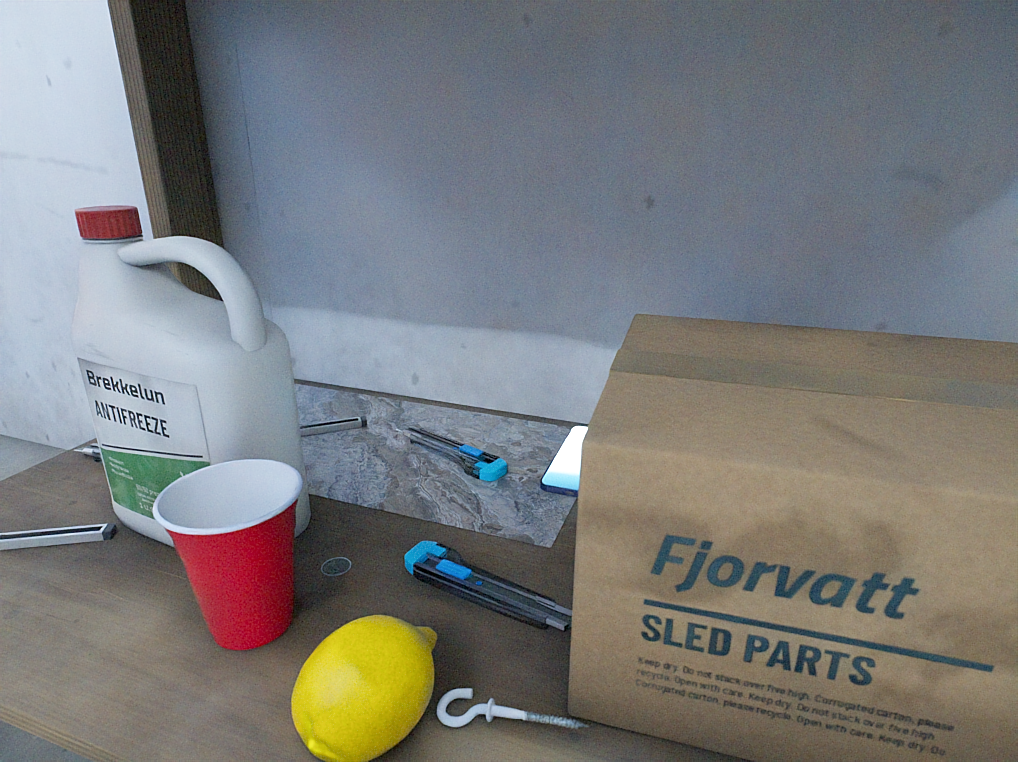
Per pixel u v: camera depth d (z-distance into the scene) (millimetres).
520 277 810
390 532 604
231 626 450
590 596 374
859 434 350
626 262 757
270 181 893
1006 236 619
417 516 627
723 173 688
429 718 411
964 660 322
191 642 472
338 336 942
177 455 521
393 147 811
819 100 635
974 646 318
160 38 805
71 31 926
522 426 823
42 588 527
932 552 308
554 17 694
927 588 315
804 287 698
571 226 765
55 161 1022
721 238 710
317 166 859
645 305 766
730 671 365
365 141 822
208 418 495
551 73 715
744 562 338
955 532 301
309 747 357
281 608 467
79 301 536
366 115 809
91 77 941
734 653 360
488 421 837
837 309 693
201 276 915
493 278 824
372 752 358
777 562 333
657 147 702
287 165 874
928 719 339
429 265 850
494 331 849
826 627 338
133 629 484
